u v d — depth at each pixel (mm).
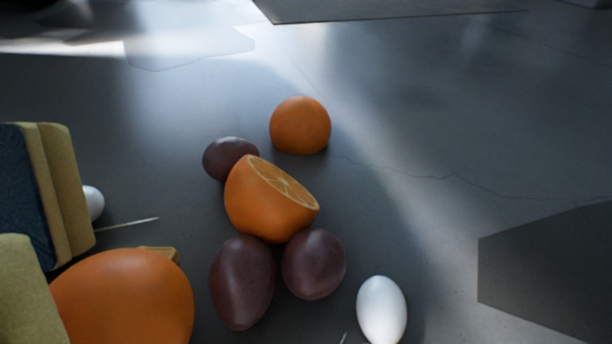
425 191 370
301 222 255
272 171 291
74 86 568
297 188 297
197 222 321
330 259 224
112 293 162
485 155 433
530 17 1151
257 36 852
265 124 482
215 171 333
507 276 282
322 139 412
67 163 260
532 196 369
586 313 256
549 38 928
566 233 324
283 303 256
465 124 501
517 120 517
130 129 458
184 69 648
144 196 349
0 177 223
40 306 126
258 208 240
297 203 246
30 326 123
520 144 459
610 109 560
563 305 261
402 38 880
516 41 892
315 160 412
